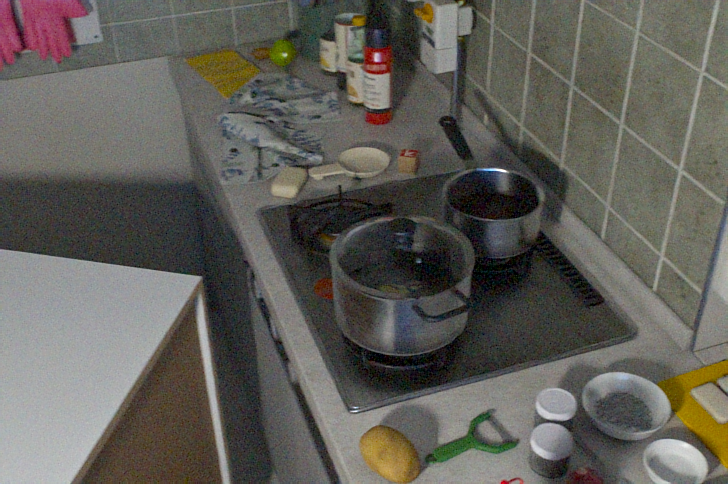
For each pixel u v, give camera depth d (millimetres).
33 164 2471
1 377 1400
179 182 2654
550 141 1725
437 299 1293
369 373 1383
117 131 2501
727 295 1330
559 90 1653
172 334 1511
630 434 1240
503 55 1840
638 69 1406
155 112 2508
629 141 1471
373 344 1344
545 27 1654
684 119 1323
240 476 2326
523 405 1333
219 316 2864
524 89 1784
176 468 1643
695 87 1284
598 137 1558
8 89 2335
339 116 2115
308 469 1678
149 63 2424
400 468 1182
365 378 1375
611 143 1523
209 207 2378
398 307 1288
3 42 2187
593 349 1425
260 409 2215
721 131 1250
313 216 1748
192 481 1733
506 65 1836
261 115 2074
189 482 1718
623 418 1291
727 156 1249
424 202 1786
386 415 1321
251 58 2410
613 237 1578
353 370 1390
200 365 1699
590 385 1322
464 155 1662
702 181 1312
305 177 1856
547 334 1452
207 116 2131
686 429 1288
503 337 1448
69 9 2203
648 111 1403
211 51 2454
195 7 2383
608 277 1587
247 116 2035
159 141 2560
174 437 1615
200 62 2381
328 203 1789
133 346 1456
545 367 1400
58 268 1636
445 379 1370
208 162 2021
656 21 1338
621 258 1567
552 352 1416
